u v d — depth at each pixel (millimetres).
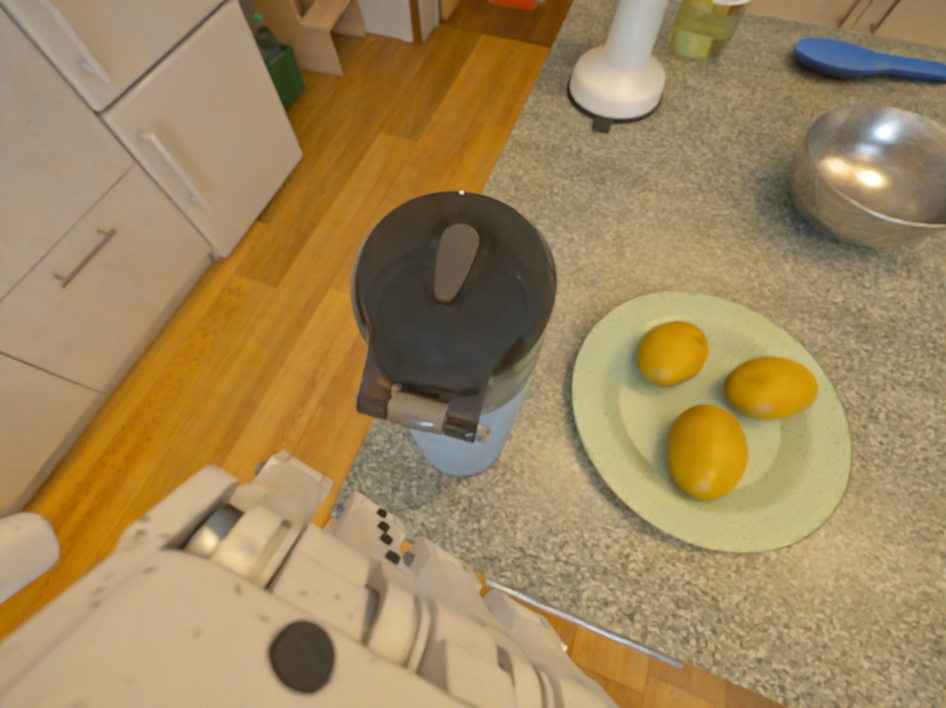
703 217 477
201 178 1338
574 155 522
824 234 464
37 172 952
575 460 364
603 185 500
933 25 1194
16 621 1107
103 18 959
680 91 571
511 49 2139
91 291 1149
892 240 402
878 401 383
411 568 94
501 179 506
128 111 1072
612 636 398
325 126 1913
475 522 344
